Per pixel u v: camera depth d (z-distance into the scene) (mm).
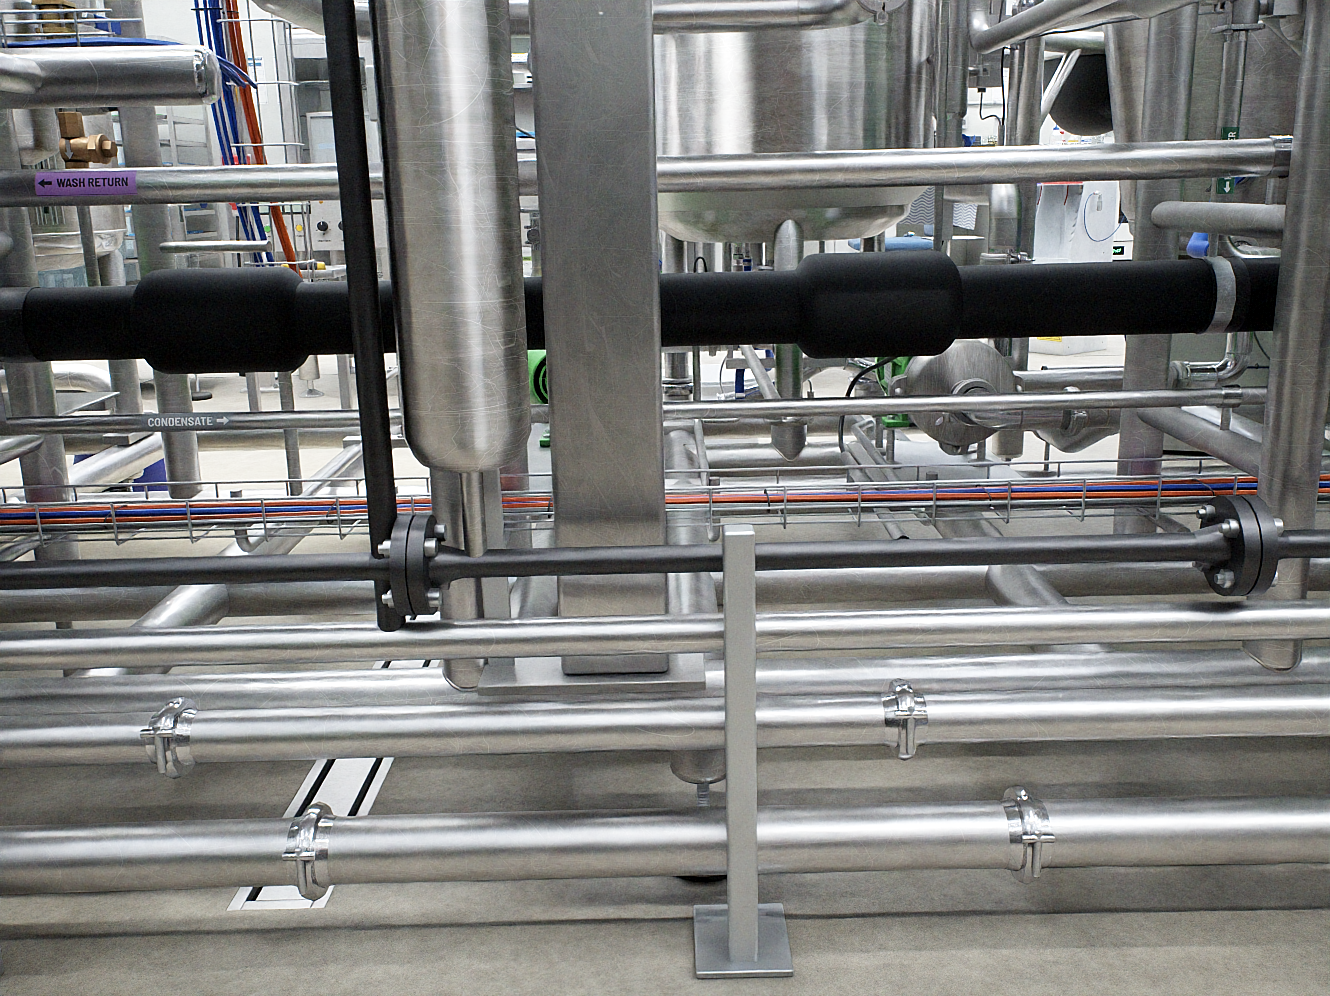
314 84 7690
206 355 1489
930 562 1203
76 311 1488
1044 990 1212
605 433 1269
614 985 1235
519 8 1404
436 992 1231
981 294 1485
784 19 1408
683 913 1352
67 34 1693
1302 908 1338
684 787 1633
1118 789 1602
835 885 1399
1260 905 1345
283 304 1476
